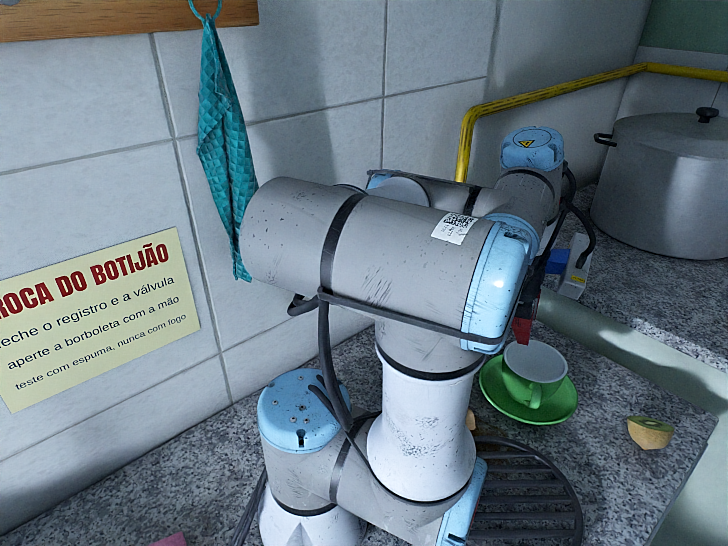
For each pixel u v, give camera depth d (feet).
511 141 1.572
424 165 2.513
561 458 2.030
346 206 0.888
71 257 1.506
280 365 2.415
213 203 1.765
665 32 3.550
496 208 1.419
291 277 0.927
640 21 3.567
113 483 1.918
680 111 3.659
